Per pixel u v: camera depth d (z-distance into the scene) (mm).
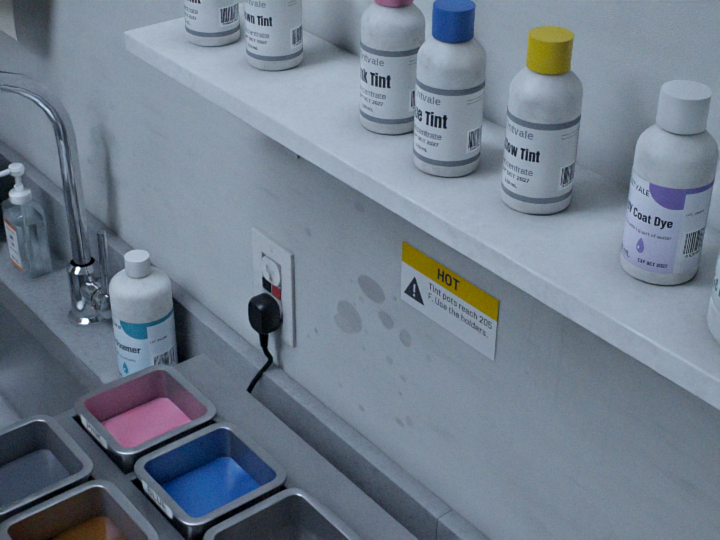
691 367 643
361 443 1199
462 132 803
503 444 1028
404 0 834
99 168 1523
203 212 1333
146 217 1459
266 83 955
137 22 1308
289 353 1282
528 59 740
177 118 1308
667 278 704
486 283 973
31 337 1523
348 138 872
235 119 1209
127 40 1047
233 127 1217
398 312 1089
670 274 703
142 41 1028
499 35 866
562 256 735
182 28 1055
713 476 842
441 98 790
